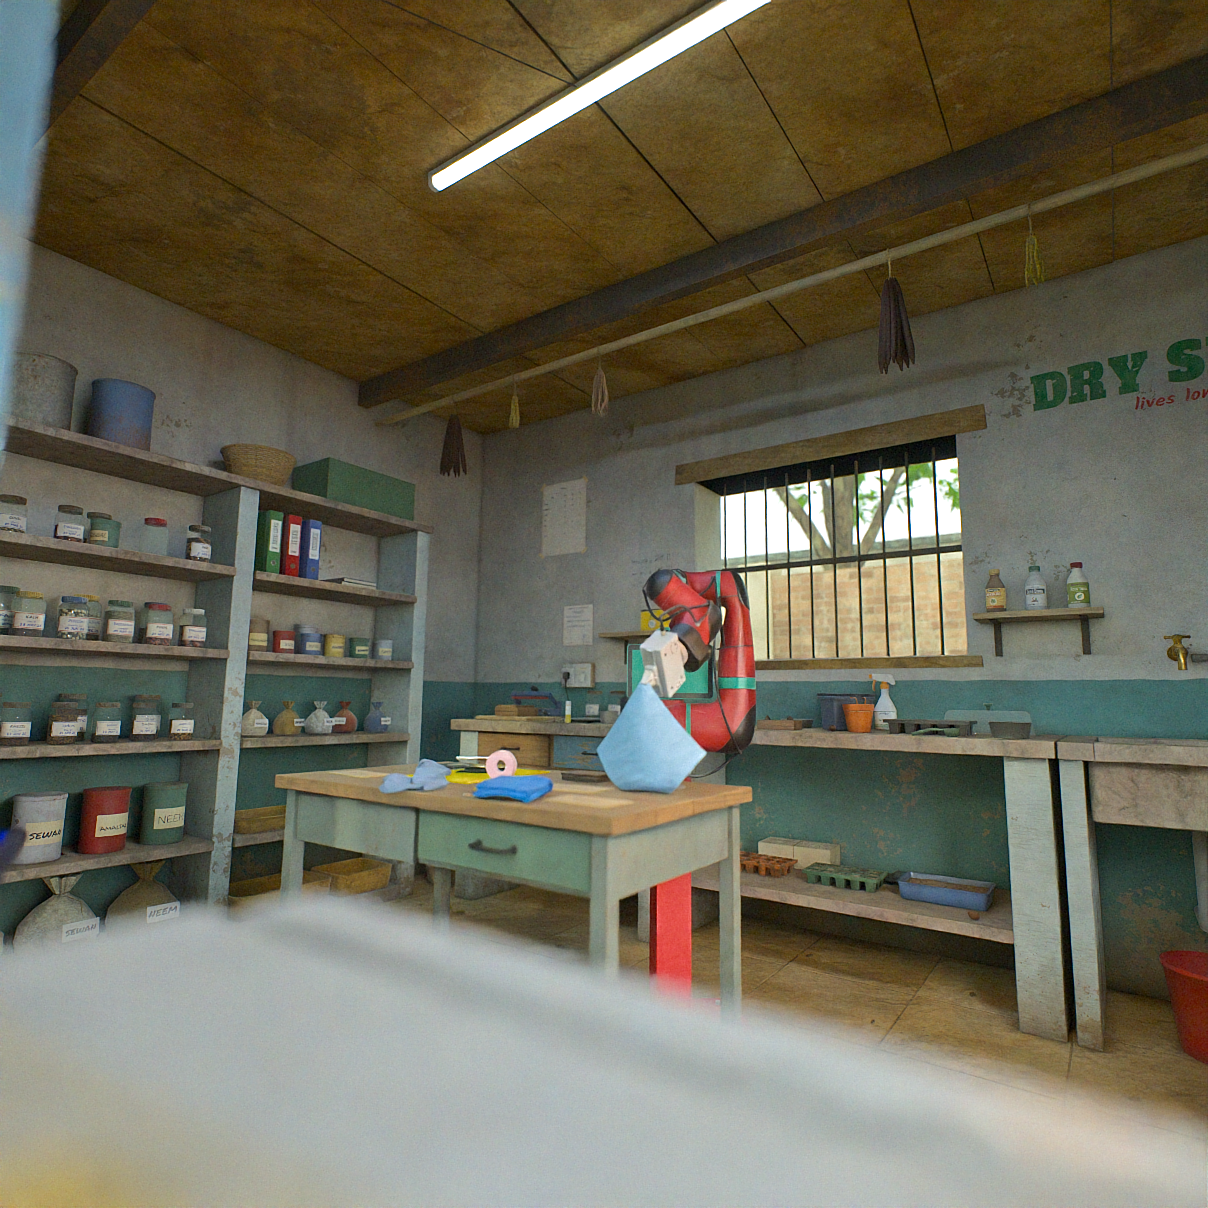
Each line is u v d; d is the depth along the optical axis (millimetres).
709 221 2507
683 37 1755
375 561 3837
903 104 2004
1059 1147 171
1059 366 2761
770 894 2617
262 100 2020
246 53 1873
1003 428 2849
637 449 3868
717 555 3800
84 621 2521
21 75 437
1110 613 2579
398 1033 216
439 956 293
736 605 2041
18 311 2627
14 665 2550
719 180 2309
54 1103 173
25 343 2638
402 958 293
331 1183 149
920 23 1762
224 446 3038
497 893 3566
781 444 3388
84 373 2786
